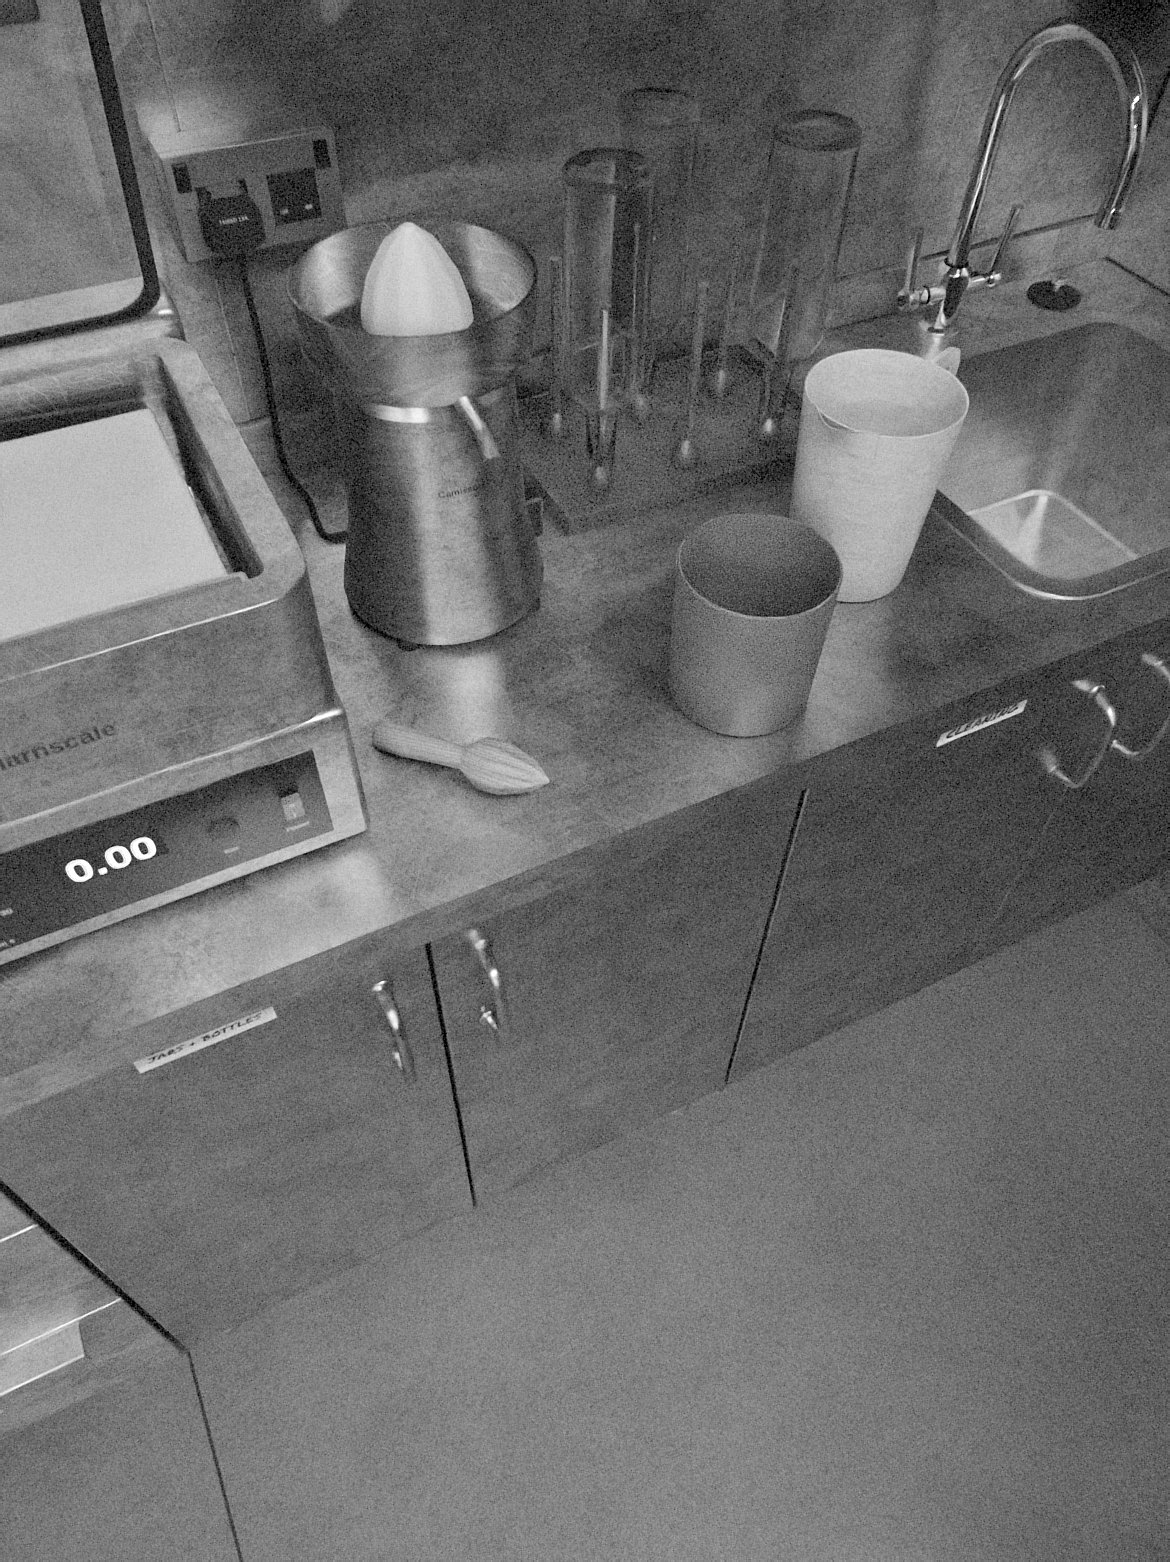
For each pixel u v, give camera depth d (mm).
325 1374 1445
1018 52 1150
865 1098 1699
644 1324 1490
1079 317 1417
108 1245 1050
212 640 669
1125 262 1507
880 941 1427
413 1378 1444
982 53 1225
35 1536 1329
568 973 1087
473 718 963
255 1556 1320
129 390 855
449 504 910
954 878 1388
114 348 846
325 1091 1031
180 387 814
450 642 1004
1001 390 1420
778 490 1180
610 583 1079
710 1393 1439
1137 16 1285
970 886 1436
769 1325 1492
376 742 921
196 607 663
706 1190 1606
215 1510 1349
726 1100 1693
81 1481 1365
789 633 859
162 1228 1076
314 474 1182
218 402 802
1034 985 1829
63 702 651
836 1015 1558
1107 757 1335
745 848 1071
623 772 927
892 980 1562
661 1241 1559
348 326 908
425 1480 1372
